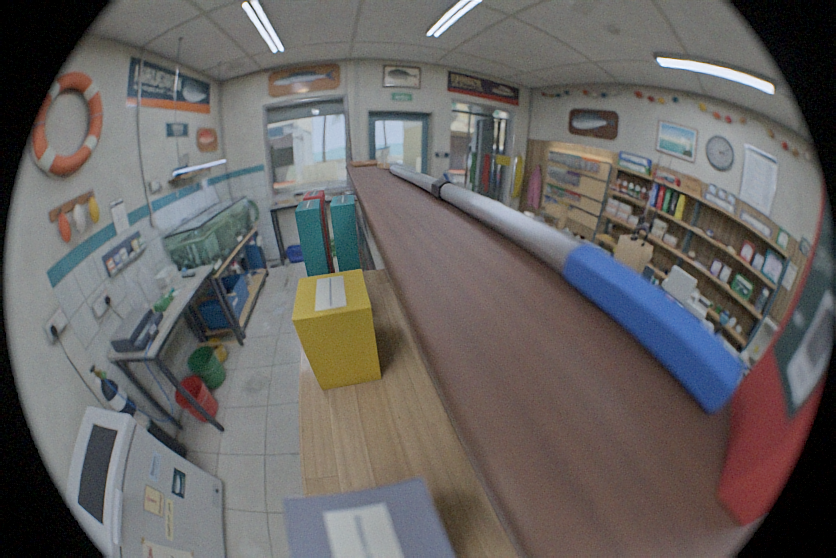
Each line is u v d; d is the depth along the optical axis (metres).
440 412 0.314
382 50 2.038
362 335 0.302
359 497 0.109
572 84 2.277
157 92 0.684
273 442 1.146
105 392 0.361
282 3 0.719
